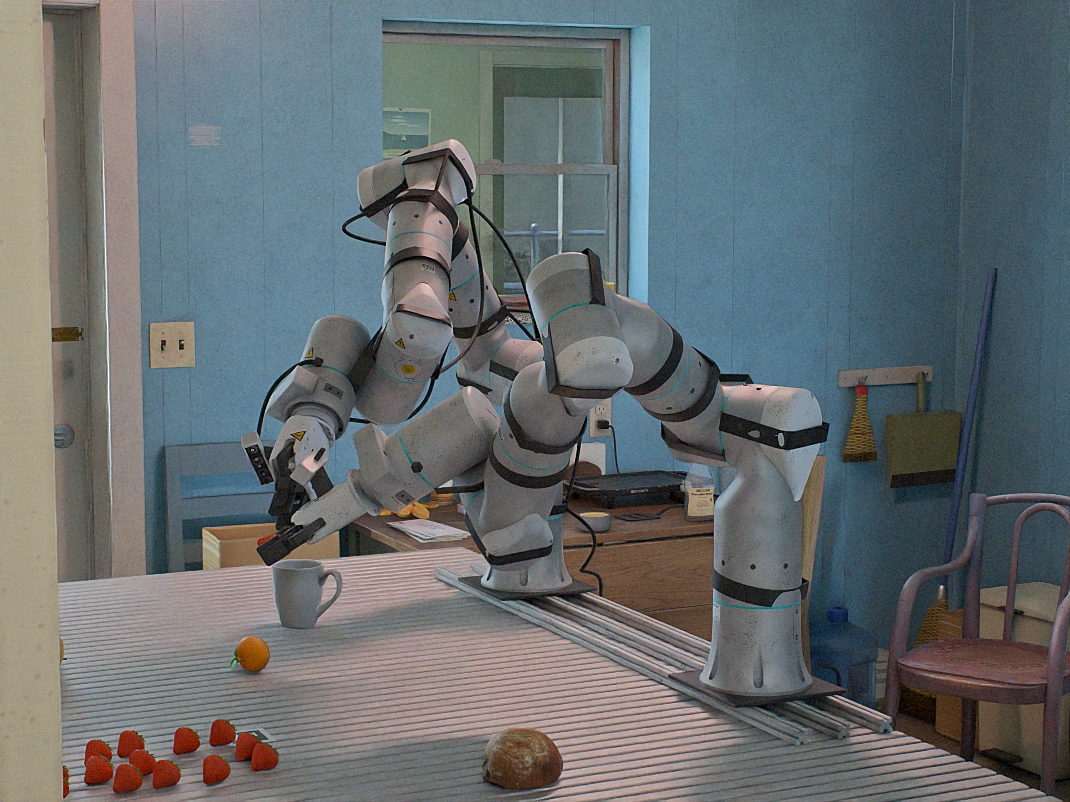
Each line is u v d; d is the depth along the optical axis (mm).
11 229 814
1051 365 5910
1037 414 5975
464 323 3481
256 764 2572
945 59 6133
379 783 2531
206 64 5118
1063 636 4867
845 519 6157
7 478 823
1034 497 5343
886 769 2597
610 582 5047
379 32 5315
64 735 2736
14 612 831
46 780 846
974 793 2502
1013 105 5999
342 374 3096
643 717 2829
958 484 6121
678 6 5705
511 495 2746
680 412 2766
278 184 5237
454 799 2470
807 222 5977
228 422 5248
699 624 5178
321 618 3421
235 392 5247
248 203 5207
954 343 6267
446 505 5445
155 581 3720
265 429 5295
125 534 5146
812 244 5993
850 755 2656
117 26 4996
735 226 5868
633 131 5785
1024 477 6041
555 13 5536
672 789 2522
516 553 2826
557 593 3509
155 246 5111
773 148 5896
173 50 5077
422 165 3319
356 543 5344
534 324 2624
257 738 2632
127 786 2484
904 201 6124
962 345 6265
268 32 5181
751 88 5840
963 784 2537
